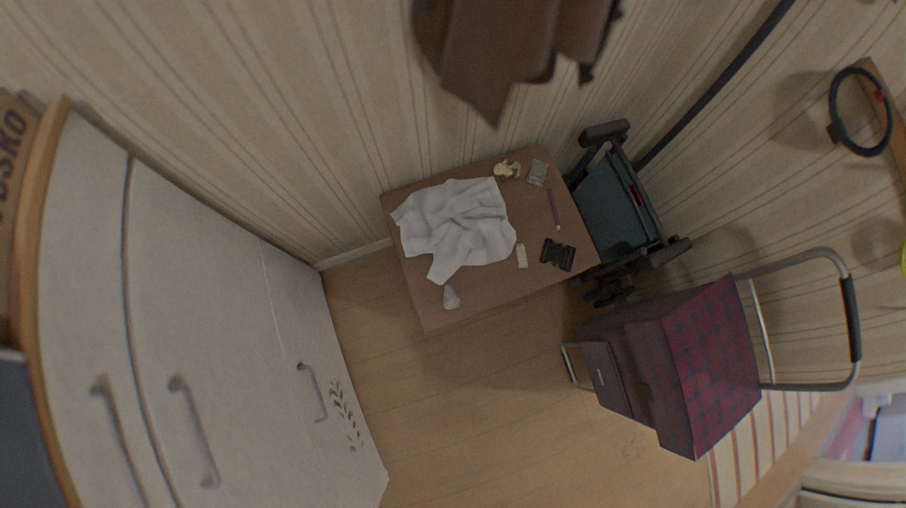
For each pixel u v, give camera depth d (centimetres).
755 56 36.3
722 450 92.8
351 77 43.5
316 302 97.1
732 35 39.2
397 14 35.8
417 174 79.7
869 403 69.0
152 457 19.9
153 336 28.7
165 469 21.3
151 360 26.8
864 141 18.3
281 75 37.6
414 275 71.4
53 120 15.2
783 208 41.8
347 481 63.2
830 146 26.5
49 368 11.5
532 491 95.0
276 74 37.1
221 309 46.7
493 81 28.8
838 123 20.8
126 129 29.8
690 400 43.4
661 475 93.2
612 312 89.9
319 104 46.0
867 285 21.4
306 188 66.5
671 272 85.7
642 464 95.5
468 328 112.6
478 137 73.1
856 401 82.1
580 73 35.7
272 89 39.1
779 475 81.7
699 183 65.3
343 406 84.0
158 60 24.9
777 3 25.0
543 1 19.0
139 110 28.9
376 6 33.5
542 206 75.8
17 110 10.6
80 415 13.1
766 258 48.9
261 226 73.1
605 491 93.3
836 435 78.7
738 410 41.7
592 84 65.4
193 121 36.5
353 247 111.3
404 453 100.0
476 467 98.5
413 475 97.6
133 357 24.7
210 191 52.4
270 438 44.7
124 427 18.2
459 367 108.9
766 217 47.0
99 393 15.6
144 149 34.9
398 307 114.7
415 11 28.9
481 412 104.3
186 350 34.2
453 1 29.9
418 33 33.1
